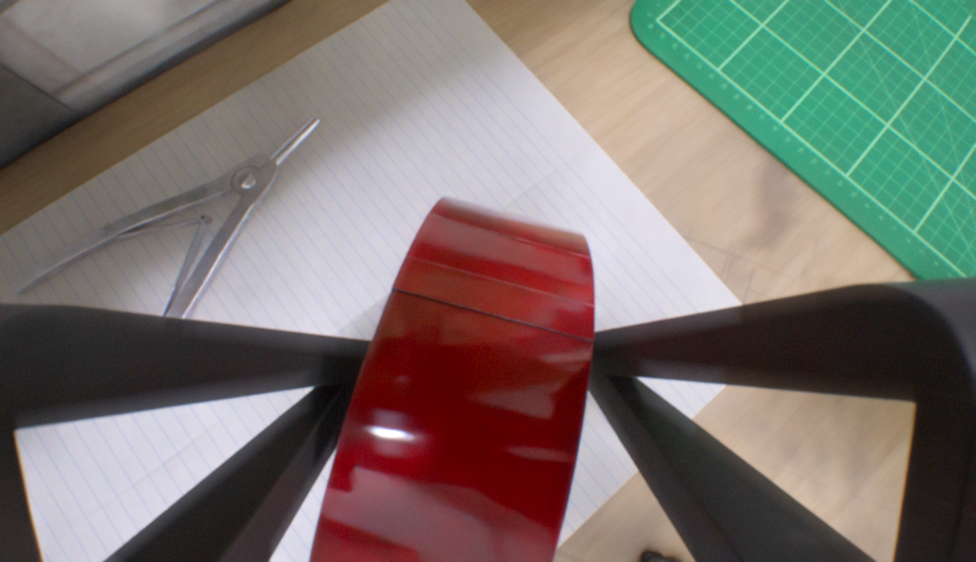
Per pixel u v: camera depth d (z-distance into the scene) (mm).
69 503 178
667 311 214
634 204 226
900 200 234
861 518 199
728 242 225
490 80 236
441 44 239
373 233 213
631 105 239
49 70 195
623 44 248
